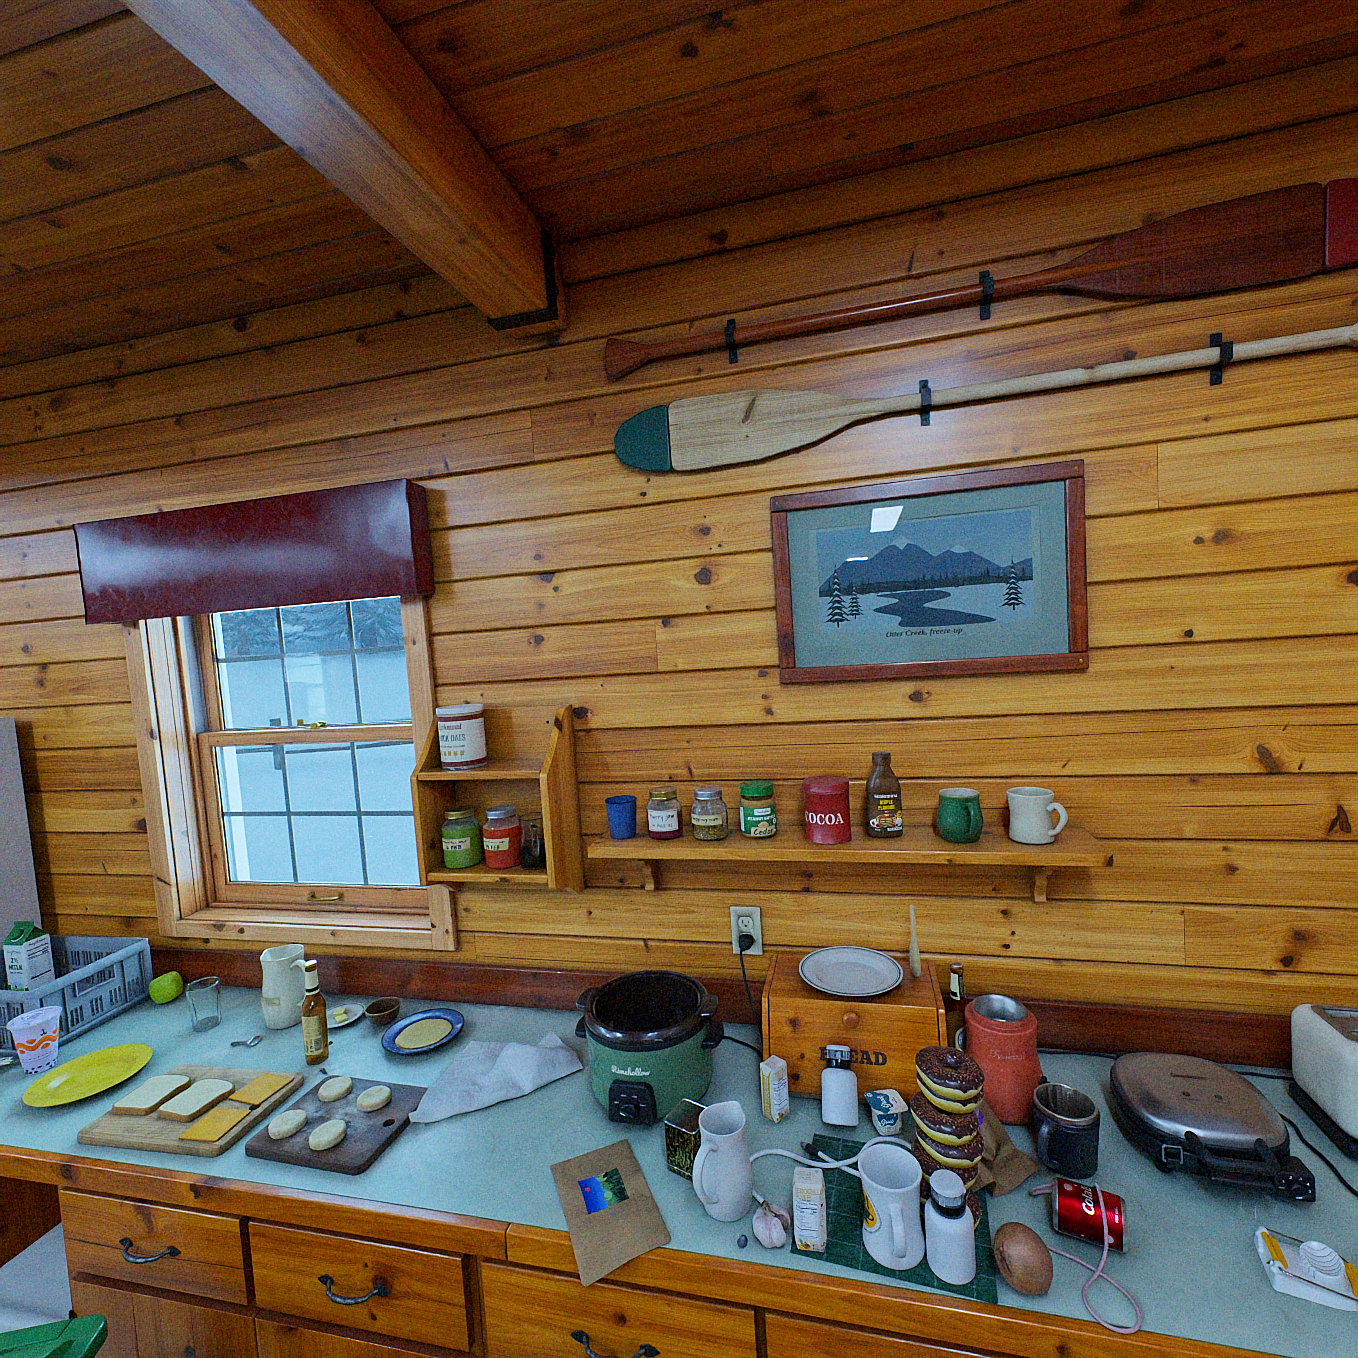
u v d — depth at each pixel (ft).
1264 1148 3.411
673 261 4.968
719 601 5.100
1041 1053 4.691
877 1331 3.166
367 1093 4.569
